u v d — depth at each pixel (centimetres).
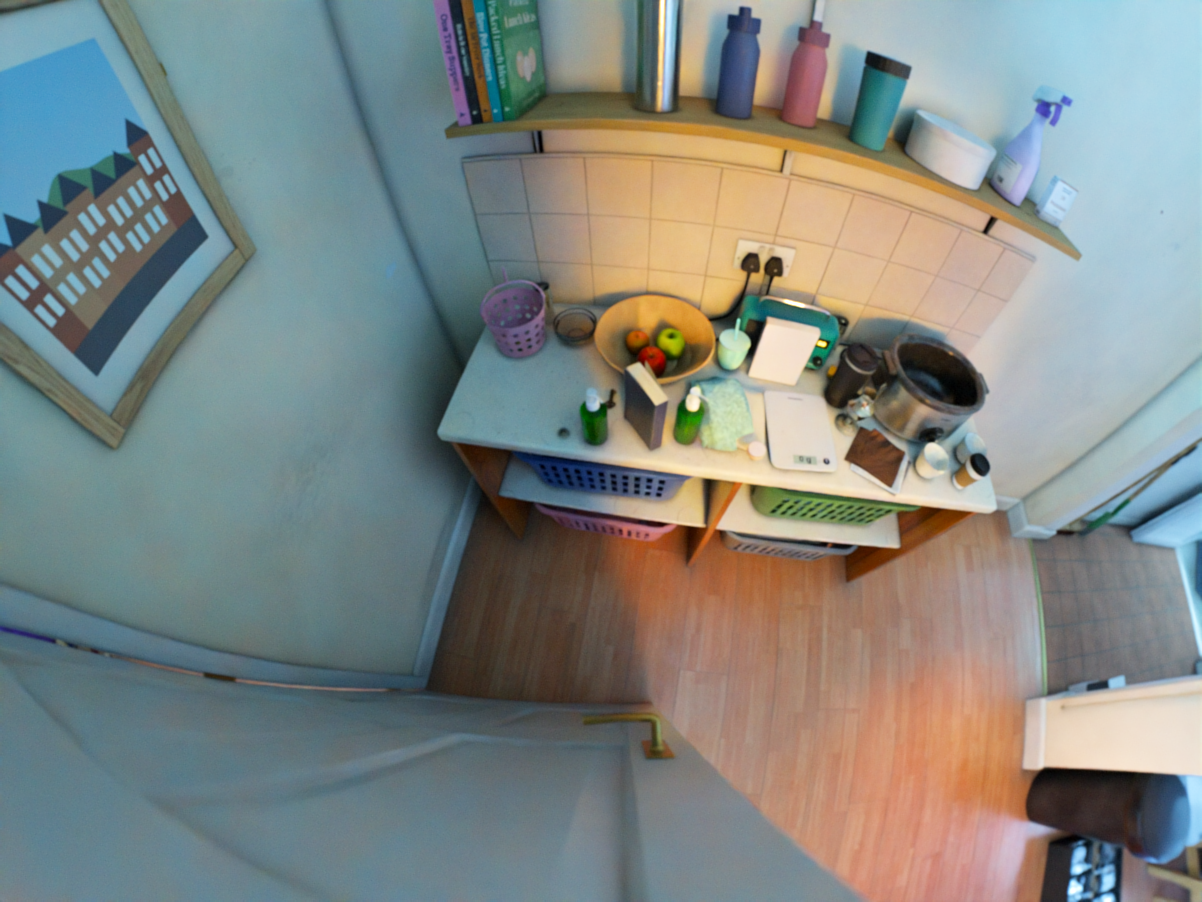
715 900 13.0
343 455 95.0
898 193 69.2
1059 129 38.3
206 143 36.8
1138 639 114.2
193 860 7.1
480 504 186.2
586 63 60.7
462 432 97.6
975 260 74.3
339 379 89.7
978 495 84.3
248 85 38.8
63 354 23.5
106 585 31.8
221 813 12.8
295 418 76.8
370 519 109.1
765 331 90.0
